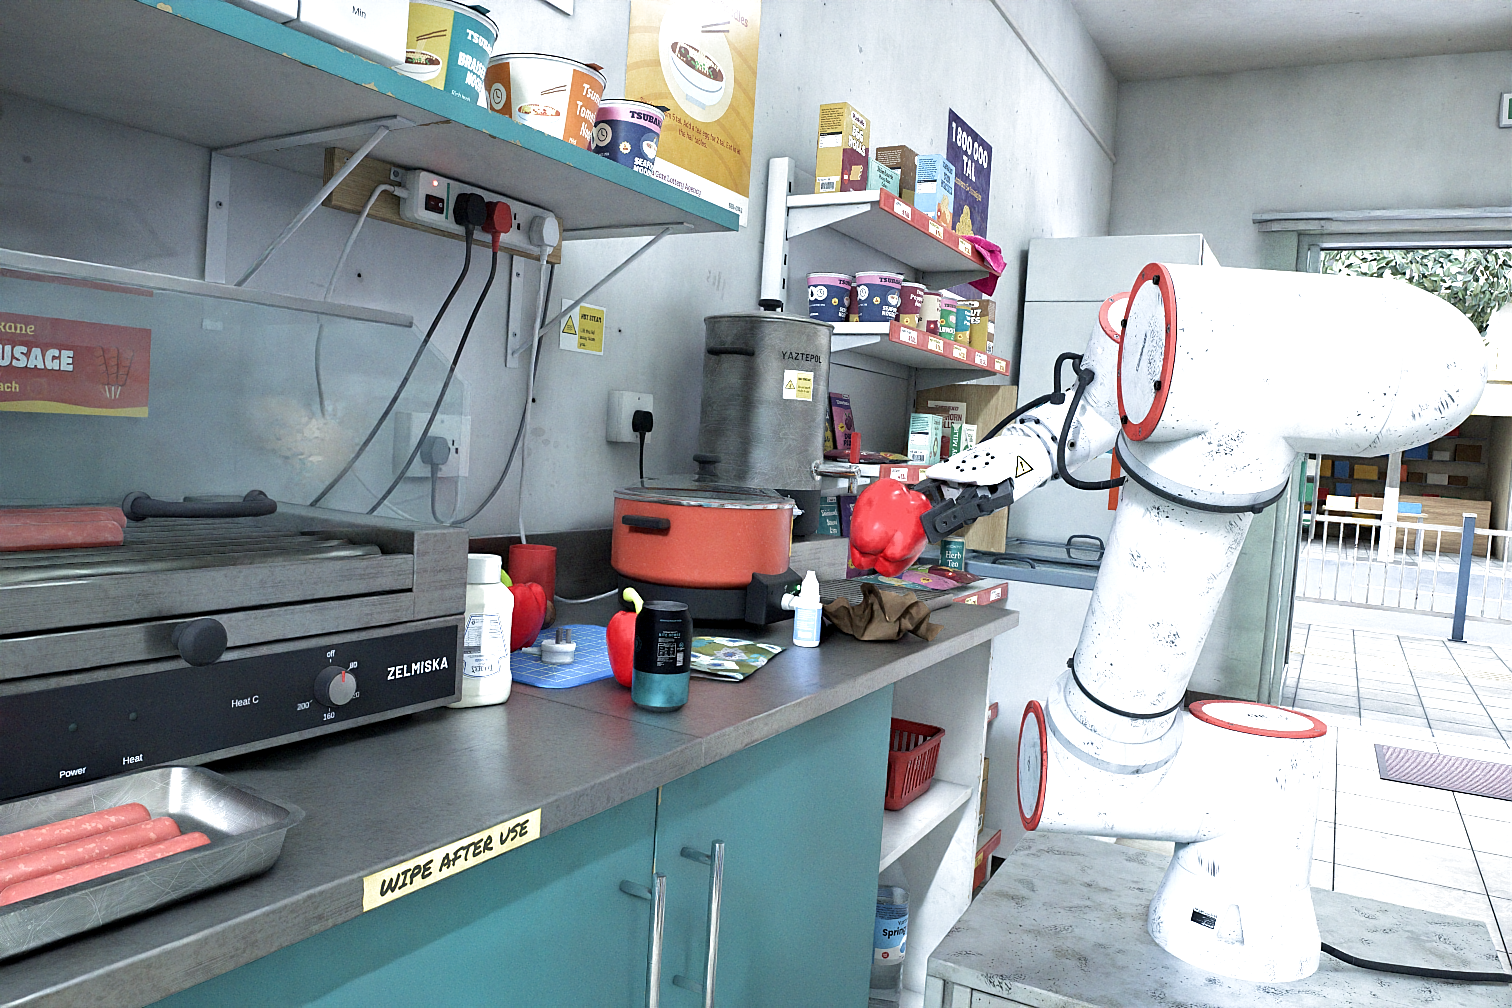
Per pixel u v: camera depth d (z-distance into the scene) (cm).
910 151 239.5
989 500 100.0
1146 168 486.8
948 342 225.5
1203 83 472.7
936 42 287.5
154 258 106.0
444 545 91.3
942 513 101.0
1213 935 85.7
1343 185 443.8
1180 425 63.0
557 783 79.0
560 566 162.8
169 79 86.7
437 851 66.1
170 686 69.9
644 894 86.1
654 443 187.0
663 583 143.6
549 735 91.3
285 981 58.9
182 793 65.9
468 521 148.9
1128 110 490.4
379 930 64.9
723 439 180.0
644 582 145.4
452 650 92.8
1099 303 356.8
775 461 178.3
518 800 74.8
